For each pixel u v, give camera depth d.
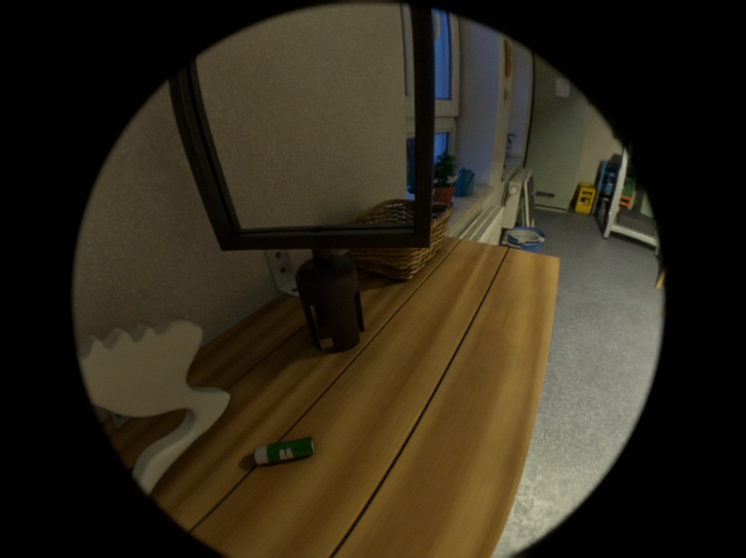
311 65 0.352
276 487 0.188
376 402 0.246
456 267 0.442
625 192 2.448
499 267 0.446
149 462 0.174
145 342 0.165
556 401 1.023
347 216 0.529
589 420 0.926
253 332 0.345
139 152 0.222
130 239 0.242
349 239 0.235
